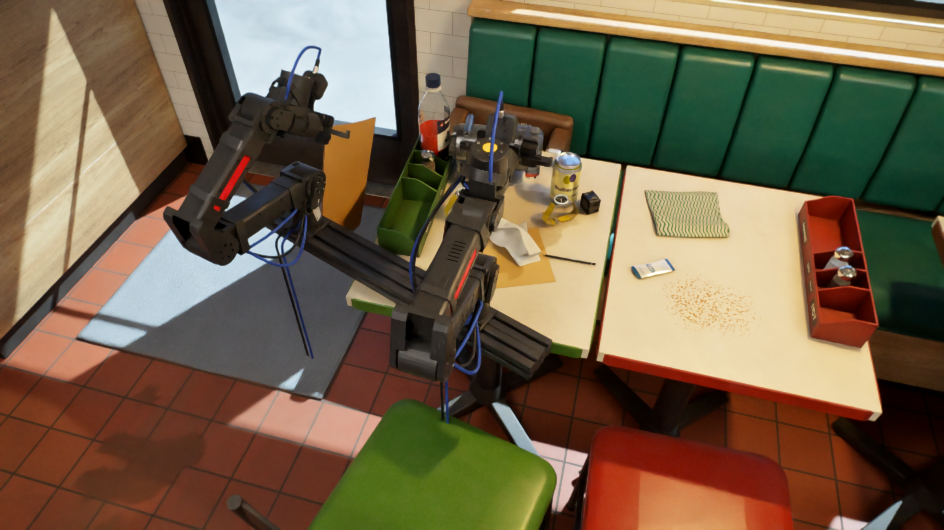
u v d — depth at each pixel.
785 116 1.836
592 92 1.942
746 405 2.001
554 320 1.274
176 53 2.436
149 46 2.425
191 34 2.409
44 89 2.017
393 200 1.440
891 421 1.964
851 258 1.284
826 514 1.764
